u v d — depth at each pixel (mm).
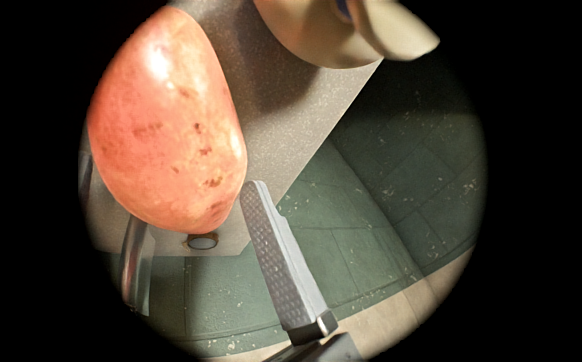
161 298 249
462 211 545
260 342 267
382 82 919
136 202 72
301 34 73
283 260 99
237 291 315
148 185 68
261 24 108
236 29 107
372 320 387
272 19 71
